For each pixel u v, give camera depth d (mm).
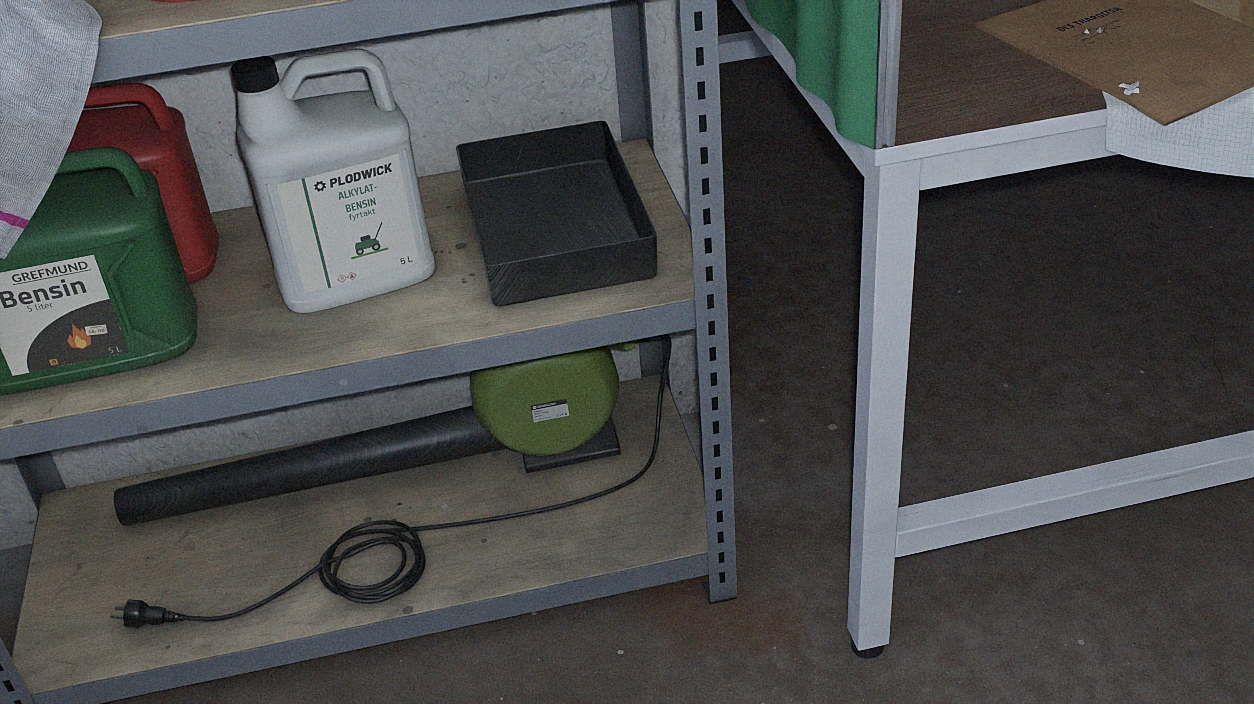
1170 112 1318
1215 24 1450
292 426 2038
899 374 1493
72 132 1279
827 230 2597
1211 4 1500
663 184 1770
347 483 1968
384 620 1755
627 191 1706
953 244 2529
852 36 1257
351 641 1761
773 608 1855
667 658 1799
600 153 1821
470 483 1950
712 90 1406
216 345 1554
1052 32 1471
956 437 2104
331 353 1526
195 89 1703
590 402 1894
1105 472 1702
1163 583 1840
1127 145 1332
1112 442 2070
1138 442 2066
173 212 1601
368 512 1917
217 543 1888
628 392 2090
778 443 2122
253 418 2014
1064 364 2227
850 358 2279
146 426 1499
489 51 1760
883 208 1358
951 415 2146
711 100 1413
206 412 1505
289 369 1507
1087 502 1690
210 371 1515
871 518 1618
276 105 1472
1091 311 2336
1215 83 1348
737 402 2209
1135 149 1335
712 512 1763
